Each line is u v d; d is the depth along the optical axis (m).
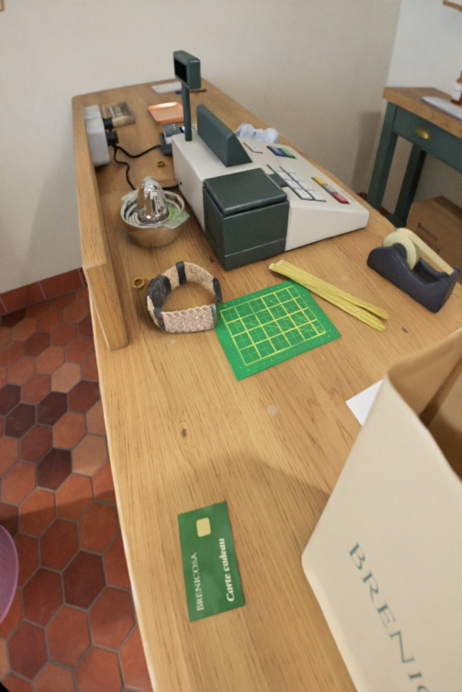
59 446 1.368
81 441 1.388
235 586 0.292
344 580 0.220
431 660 0.138
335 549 0.221
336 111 2.092
